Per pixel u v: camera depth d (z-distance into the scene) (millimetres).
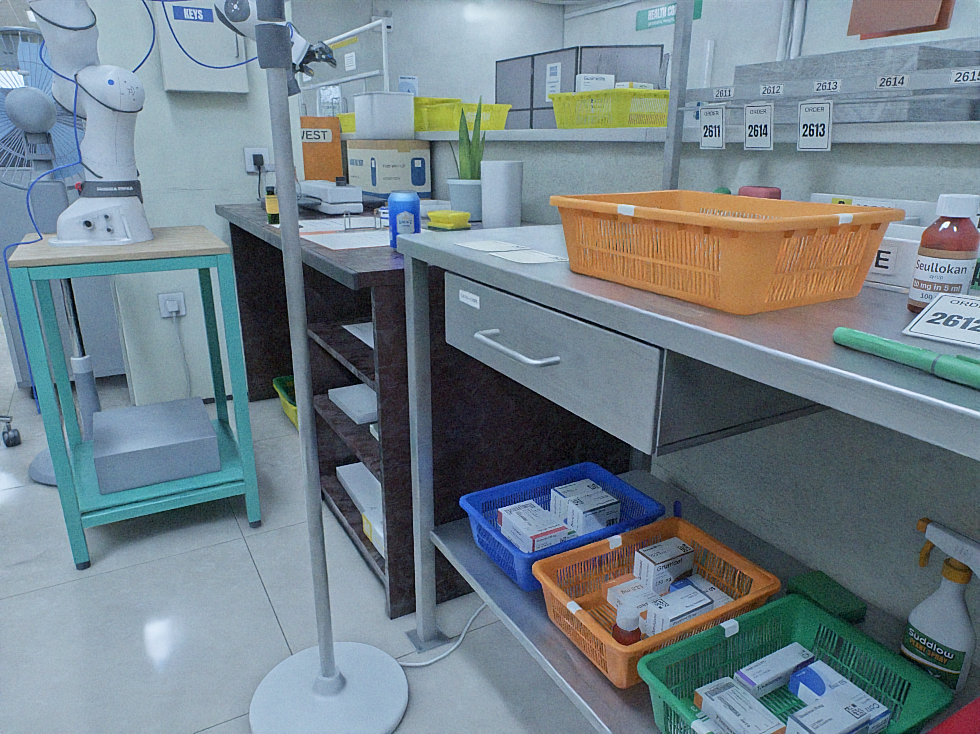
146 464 1704
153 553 1706
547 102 8408
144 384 2539
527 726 1209
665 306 669
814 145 1100
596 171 1704
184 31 2218
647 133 1475
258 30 883
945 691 826
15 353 2612
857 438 1201
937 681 841
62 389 1895
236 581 1600
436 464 1416
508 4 10139
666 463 1645
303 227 1804
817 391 503
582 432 1591
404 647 1395
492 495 1298
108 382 2897
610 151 1647
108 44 2198
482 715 1231
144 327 2485
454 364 1369
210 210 2482
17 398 2714
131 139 1604
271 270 2585
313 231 1730
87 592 1558
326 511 1903
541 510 1286
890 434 1148
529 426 1508
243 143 2473
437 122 2476
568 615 1086
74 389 2815
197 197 2449
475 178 1982
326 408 1769
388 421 1332
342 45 4128
